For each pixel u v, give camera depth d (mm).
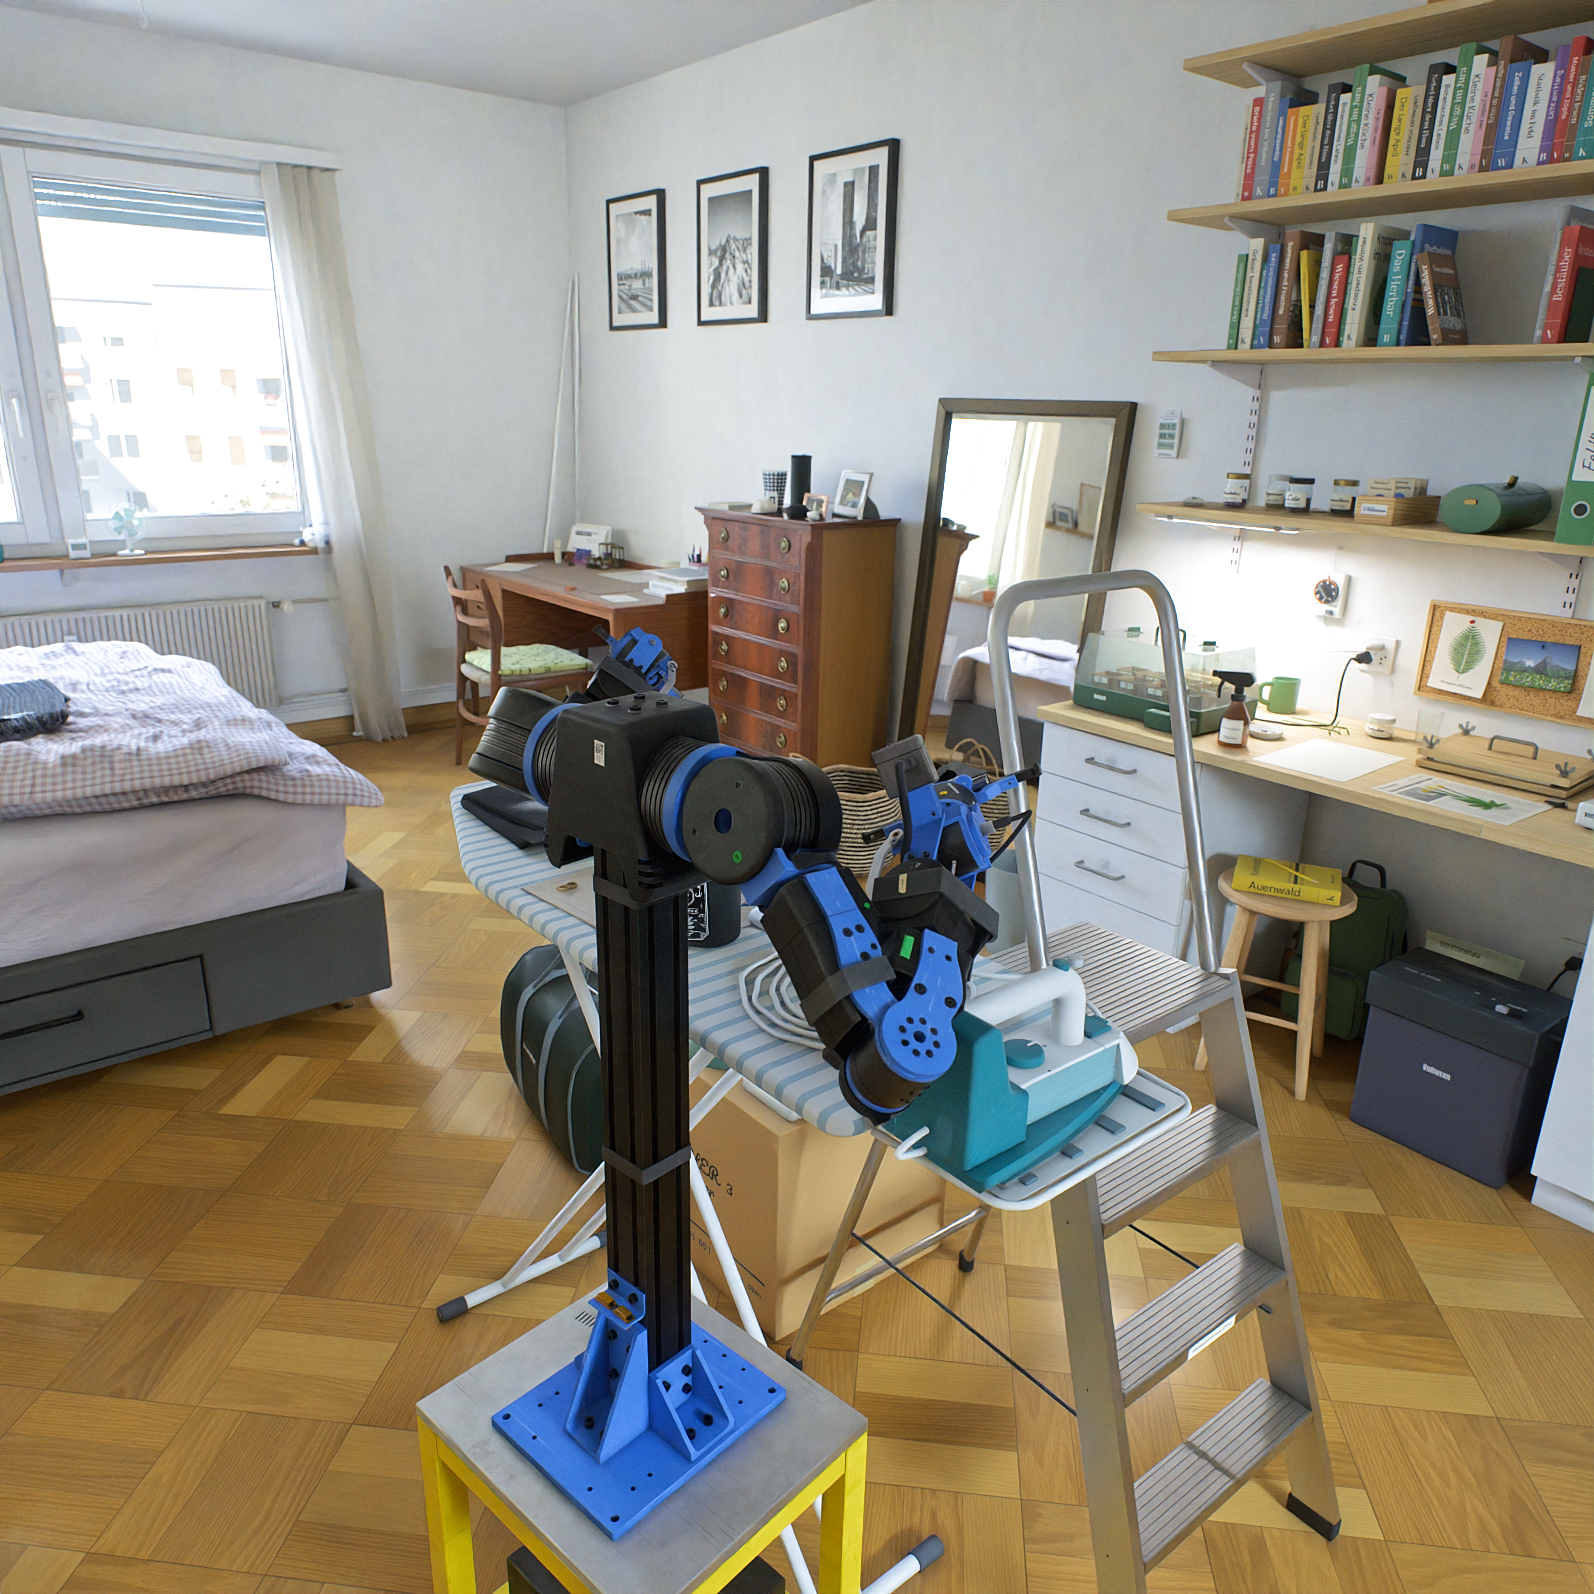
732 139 4562
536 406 5713
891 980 895
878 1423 1864
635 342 5322
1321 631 3097
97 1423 1832
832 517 4082
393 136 5024
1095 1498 1457
